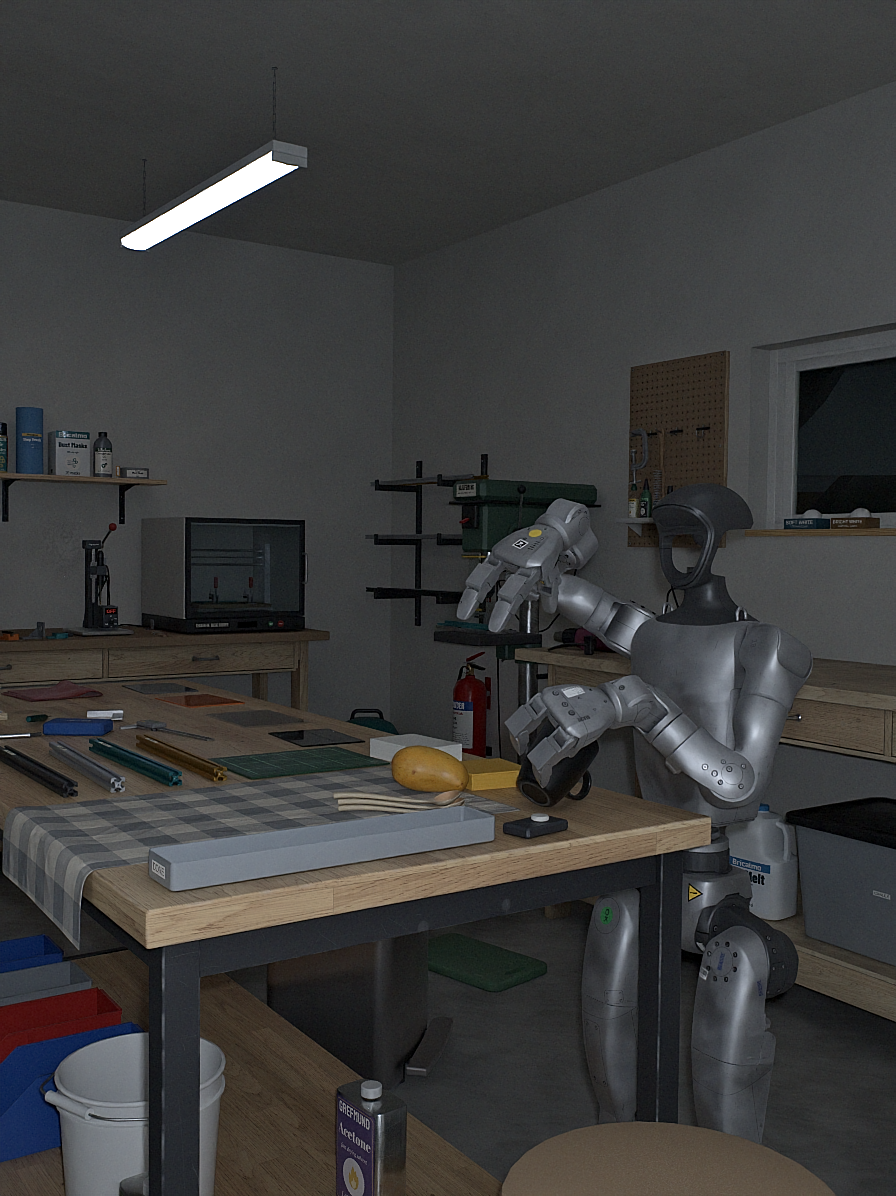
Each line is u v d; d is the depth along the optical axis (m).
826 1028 3.031
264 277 5.345
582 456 4.584
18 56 3.316
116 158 4.180
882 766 3.482
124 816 1.487
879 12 2.987
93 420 4.936
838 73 3.369
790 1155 2.389
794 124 3.719
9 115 3.773
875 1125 2.519
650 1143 1.221
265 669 4.795
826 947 2.997
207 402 5.215
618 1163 1.182
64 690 2.705
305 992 2.642
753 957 1.563
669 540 1.717
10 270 4.727
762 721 1.517
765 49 3.214
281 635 4.737
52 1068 2.087
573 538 1.609
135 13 3.040
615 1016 1.746
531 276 4.834
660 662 1.675
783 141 3.756
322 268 5.507
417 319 5.553
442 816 1.422
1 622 4.761
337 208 4.764
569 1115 2.548
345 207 4.748
